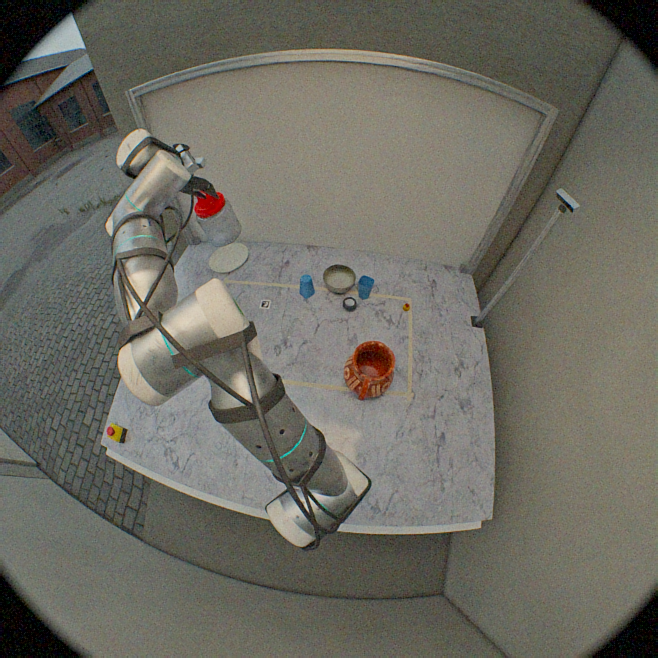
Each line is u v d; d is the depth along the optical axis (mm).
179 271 1226
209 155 862
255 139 807
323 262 1262
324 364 992
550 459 679
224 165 914
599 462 451
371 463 808
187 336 254
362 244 1274
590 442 513
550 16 236
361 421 884
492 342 1320
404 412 903
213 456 788
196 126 730
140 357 239
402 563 1124
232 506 704
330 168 916
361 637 619
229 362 282
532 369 924
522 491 774
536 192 840
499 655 370
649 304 359
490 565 749
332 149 837
